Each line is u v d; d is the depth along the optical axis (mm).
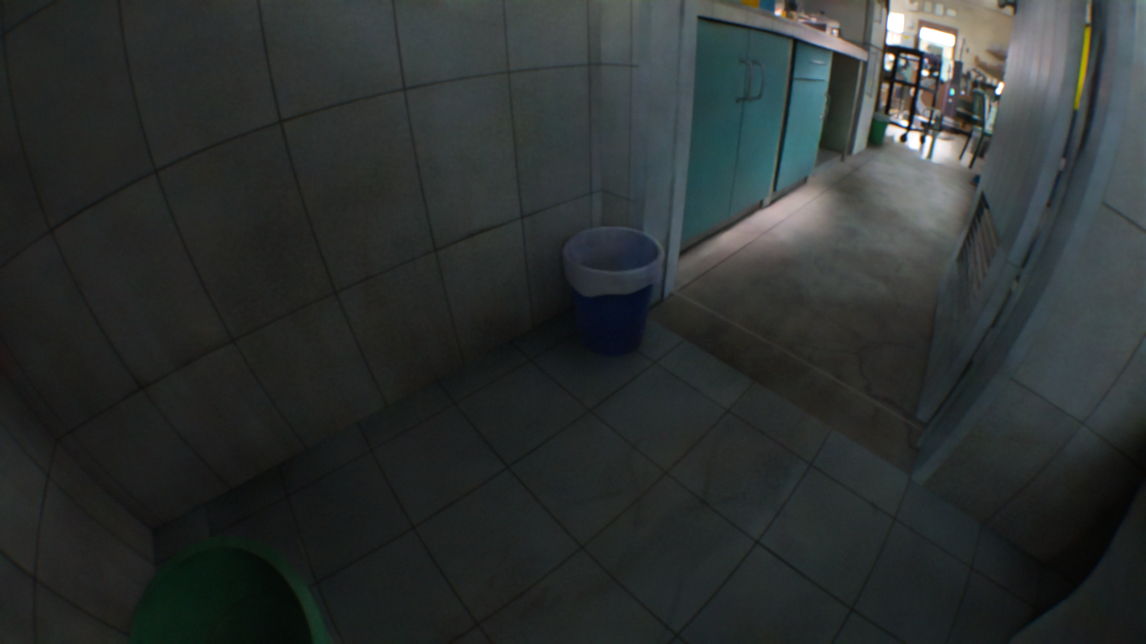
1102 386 251
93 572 239
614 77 786
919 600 395
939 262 1259
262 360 578
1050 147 323
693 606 476
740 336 968
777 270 1220
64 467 289
